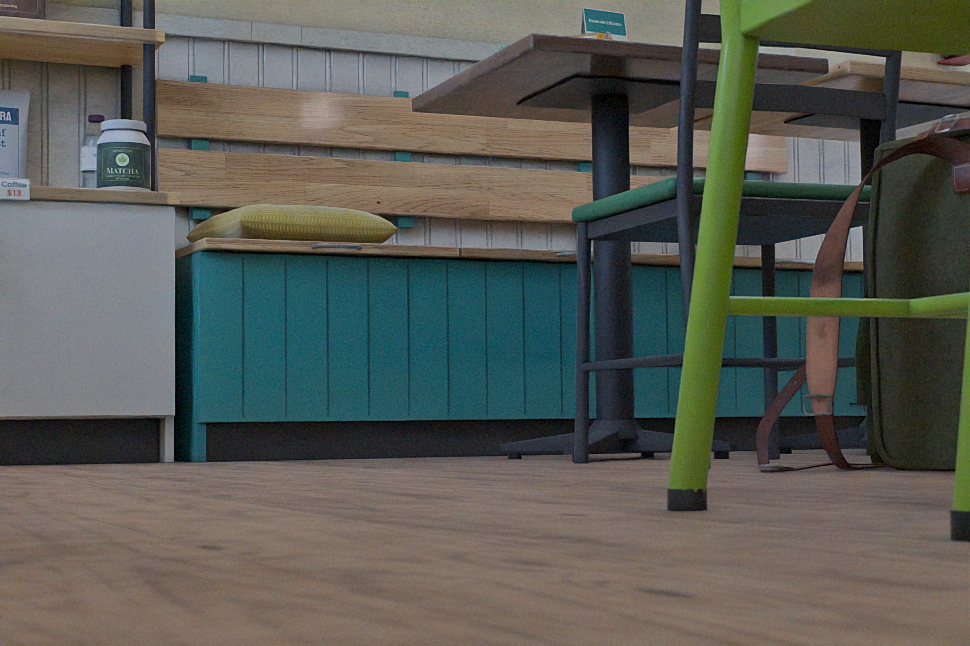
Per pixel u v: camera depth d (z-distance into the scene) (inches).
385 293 136.04
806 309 54.60
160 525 48.14
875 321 91.91
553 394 141.73
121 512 55.65
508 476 87.96
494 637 22.25
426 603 26.54
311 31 150.95
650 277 146.28
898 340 90.66
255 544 40.06
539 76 120.01
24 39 133.40
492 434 141.34
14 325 125.00
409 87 155.49
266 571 32.65
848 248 174.79
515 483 77.84
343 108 151.80
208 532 44.75
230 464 121.86
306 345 133.02
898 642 21.30
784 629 22.75
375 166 152.03
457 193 154.92
